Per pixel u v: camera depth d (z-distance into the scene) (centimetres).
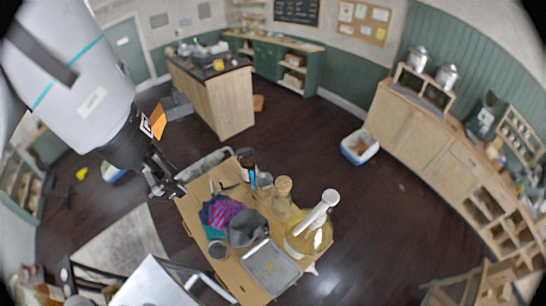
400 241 135.5
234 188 84.0
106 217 145.3
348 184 183.4
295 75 318.4
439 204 156.4
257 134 235.3
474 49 71.8
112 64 9.2
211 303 106.4
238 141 226.7
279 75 314.2
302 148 218.6
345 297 108.6
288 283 55.4
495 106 76.8
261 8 278.1
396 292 102.7
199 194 81.3
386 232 143.9
